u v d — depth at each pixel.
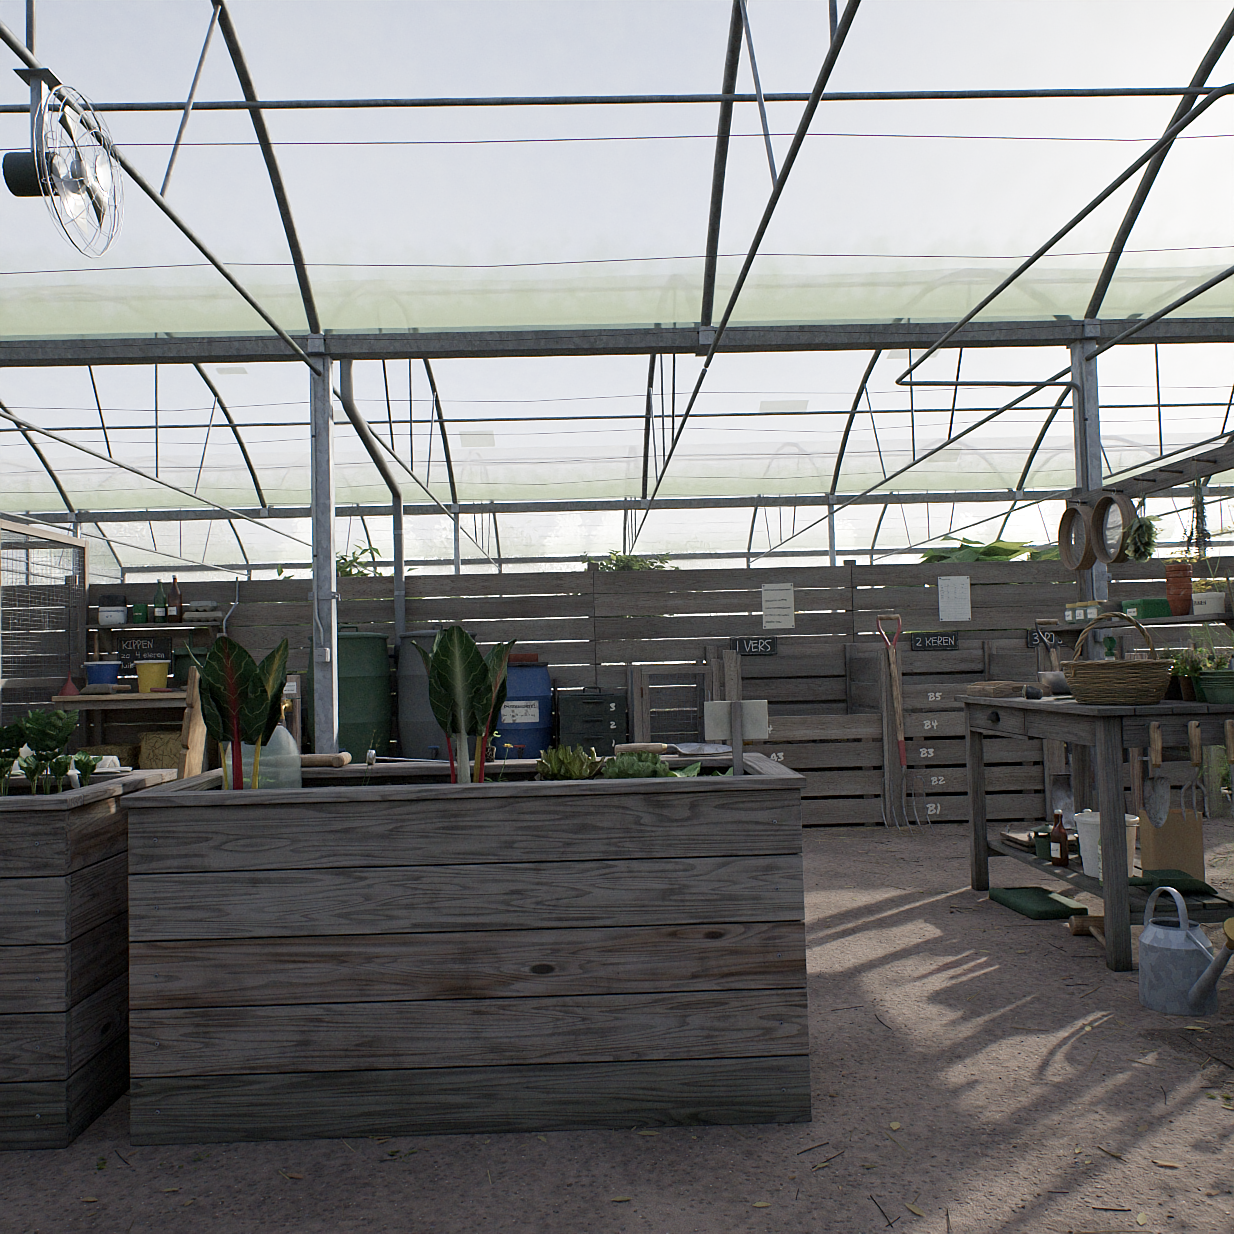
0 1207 2.035
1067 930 3.840
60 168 2.755
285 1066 2.297
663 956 2.323
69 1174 2.163
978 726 4.439
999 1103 2.385
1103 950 3.572
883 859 5.260
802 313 5.690
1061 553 4.594
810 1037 2.832
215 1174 2.145
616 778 2.440
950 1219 1.902
